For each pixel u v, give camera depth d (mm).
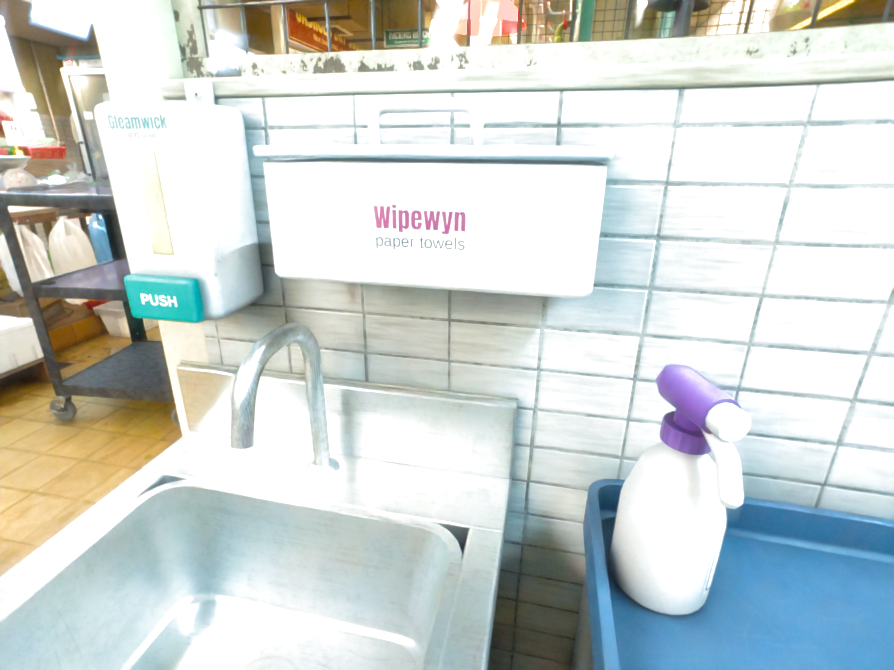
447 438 564
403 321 543
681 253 452
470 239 368
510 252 364
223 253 482
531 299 501
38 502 1754
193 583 574
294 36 5314
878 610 410
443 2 5357
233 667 500
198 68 536
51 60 4962
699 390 352
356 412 581
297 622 547
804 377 464
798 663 366
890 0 399
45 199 1873
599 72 414
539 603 640
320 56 501
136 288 474
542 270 363
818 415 474
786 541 476
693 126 415
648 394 506
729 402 337
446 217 366
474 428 551
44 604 429
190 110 424
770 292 445
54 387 2188
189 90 500
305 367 518
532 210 350
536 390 535
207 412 637
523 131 447
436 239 374
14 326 2451
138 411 2356
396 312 541
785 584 430
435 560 490
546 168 338
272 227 404
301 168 379
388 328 550
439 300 524
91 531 485
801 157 405
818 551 466
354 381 579
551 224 350
